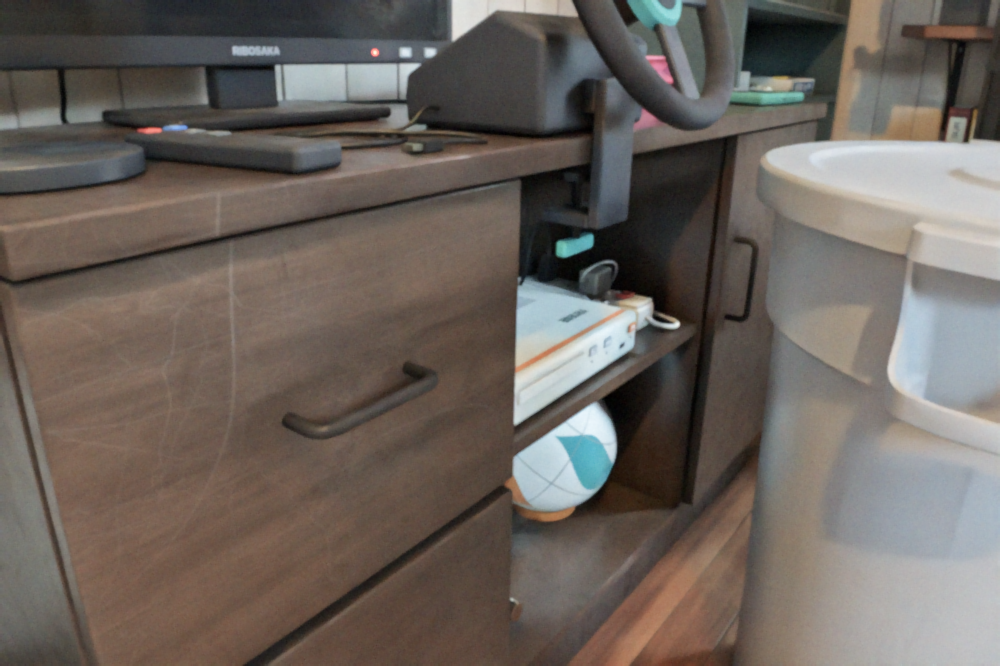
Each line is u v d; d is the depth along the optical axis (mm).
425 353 574
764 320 1302
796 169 637
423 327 565
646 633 1080
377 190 479
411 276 541
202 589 452
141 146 495
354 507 549
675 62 623
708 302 1096
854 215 535
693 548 1270
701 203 1049
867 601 626
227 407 438
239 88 742
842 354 591
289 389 473
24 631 485
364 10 806
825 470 645
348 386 515
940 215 479
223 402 435
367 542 570
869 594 623
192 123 631
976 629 562
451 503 649
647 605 1136
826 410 634
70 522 375
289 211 427
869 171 681
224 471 446
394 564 621
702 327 1111
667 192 1075
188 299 401
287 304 457
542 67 610
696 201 1052
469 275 596
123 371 380
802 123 1227
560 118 644
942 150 849
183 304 400
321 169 458
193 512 435
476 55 643
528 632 945
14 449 382
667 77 1041
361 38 813
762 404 1422
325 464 514
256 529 477
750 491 1438
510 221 624
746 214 1099
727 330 1149
